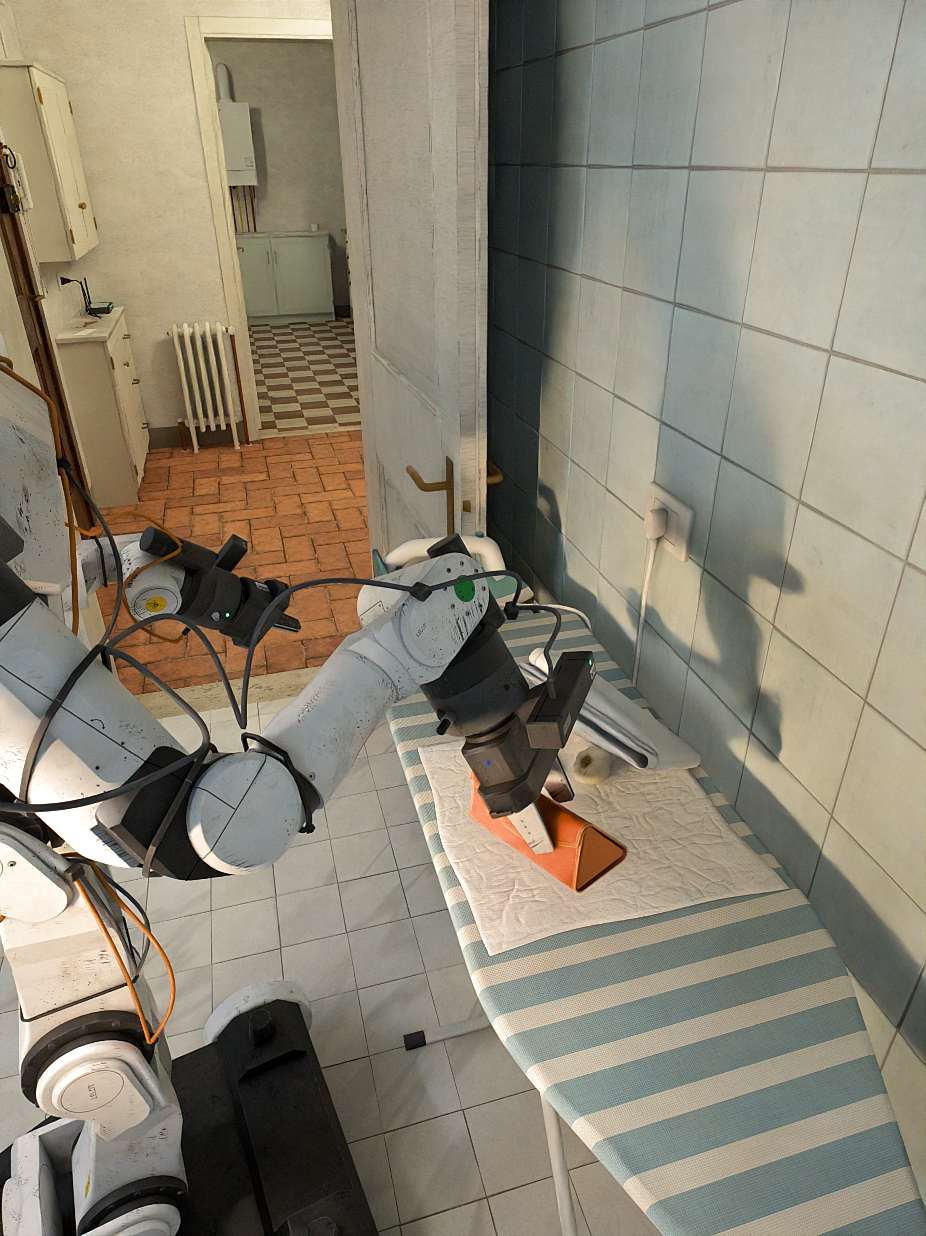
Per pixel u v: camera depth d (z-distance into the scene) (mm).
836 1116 634
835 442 780
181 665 2813
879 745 780
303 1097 1325
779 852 972
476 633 711
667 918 800
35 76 3238
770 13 783
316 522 3906
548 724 655
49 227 3474
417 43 1277
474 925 796
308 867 2004
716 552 1012
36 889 770
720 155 890
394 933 1831
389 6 1392
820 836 890
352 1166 1243
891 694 755
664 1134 624
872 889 819
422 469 1663
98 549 1059
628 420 1194
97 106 4059
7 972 1754
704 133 913
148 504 4133
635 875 848
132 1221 1052
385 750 2396
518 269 1548
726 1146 616
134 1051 922
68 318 4063
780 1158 608
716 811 928
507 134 1503
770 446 877
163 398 4802
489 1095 1512
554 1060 676
